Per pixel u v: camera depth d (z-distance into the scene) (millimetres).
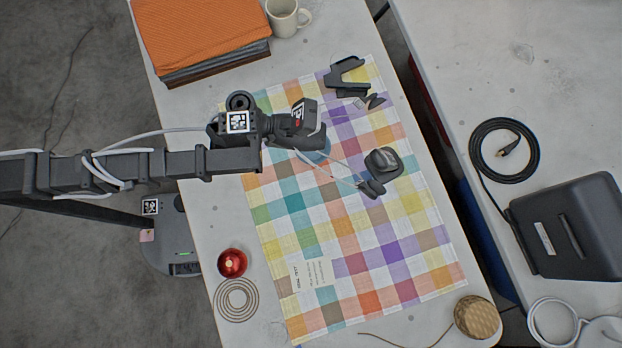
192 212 960
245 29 971
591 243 722
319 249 935
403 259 928
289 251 936
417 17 1069
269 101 1018
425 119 1783
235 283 920
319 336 895
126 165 547
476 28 1060
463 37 1054
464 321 833
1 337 1600
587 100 1011
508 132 995
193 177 569
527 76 1028
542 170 973
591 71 1029
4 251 1675
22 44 1888
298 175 975
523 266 923
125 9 1923
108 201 1717
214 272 928
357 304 908
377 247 935
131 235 1684
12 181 540
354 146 990
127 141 611
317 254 933
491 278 1615
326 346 890
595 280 743
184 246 1514
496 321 827
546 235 832
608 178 737
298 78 1032
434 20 1066
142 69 1853
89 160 542
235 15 979
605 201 718
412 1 1080
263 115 661
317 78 1032
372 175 945
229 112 552
